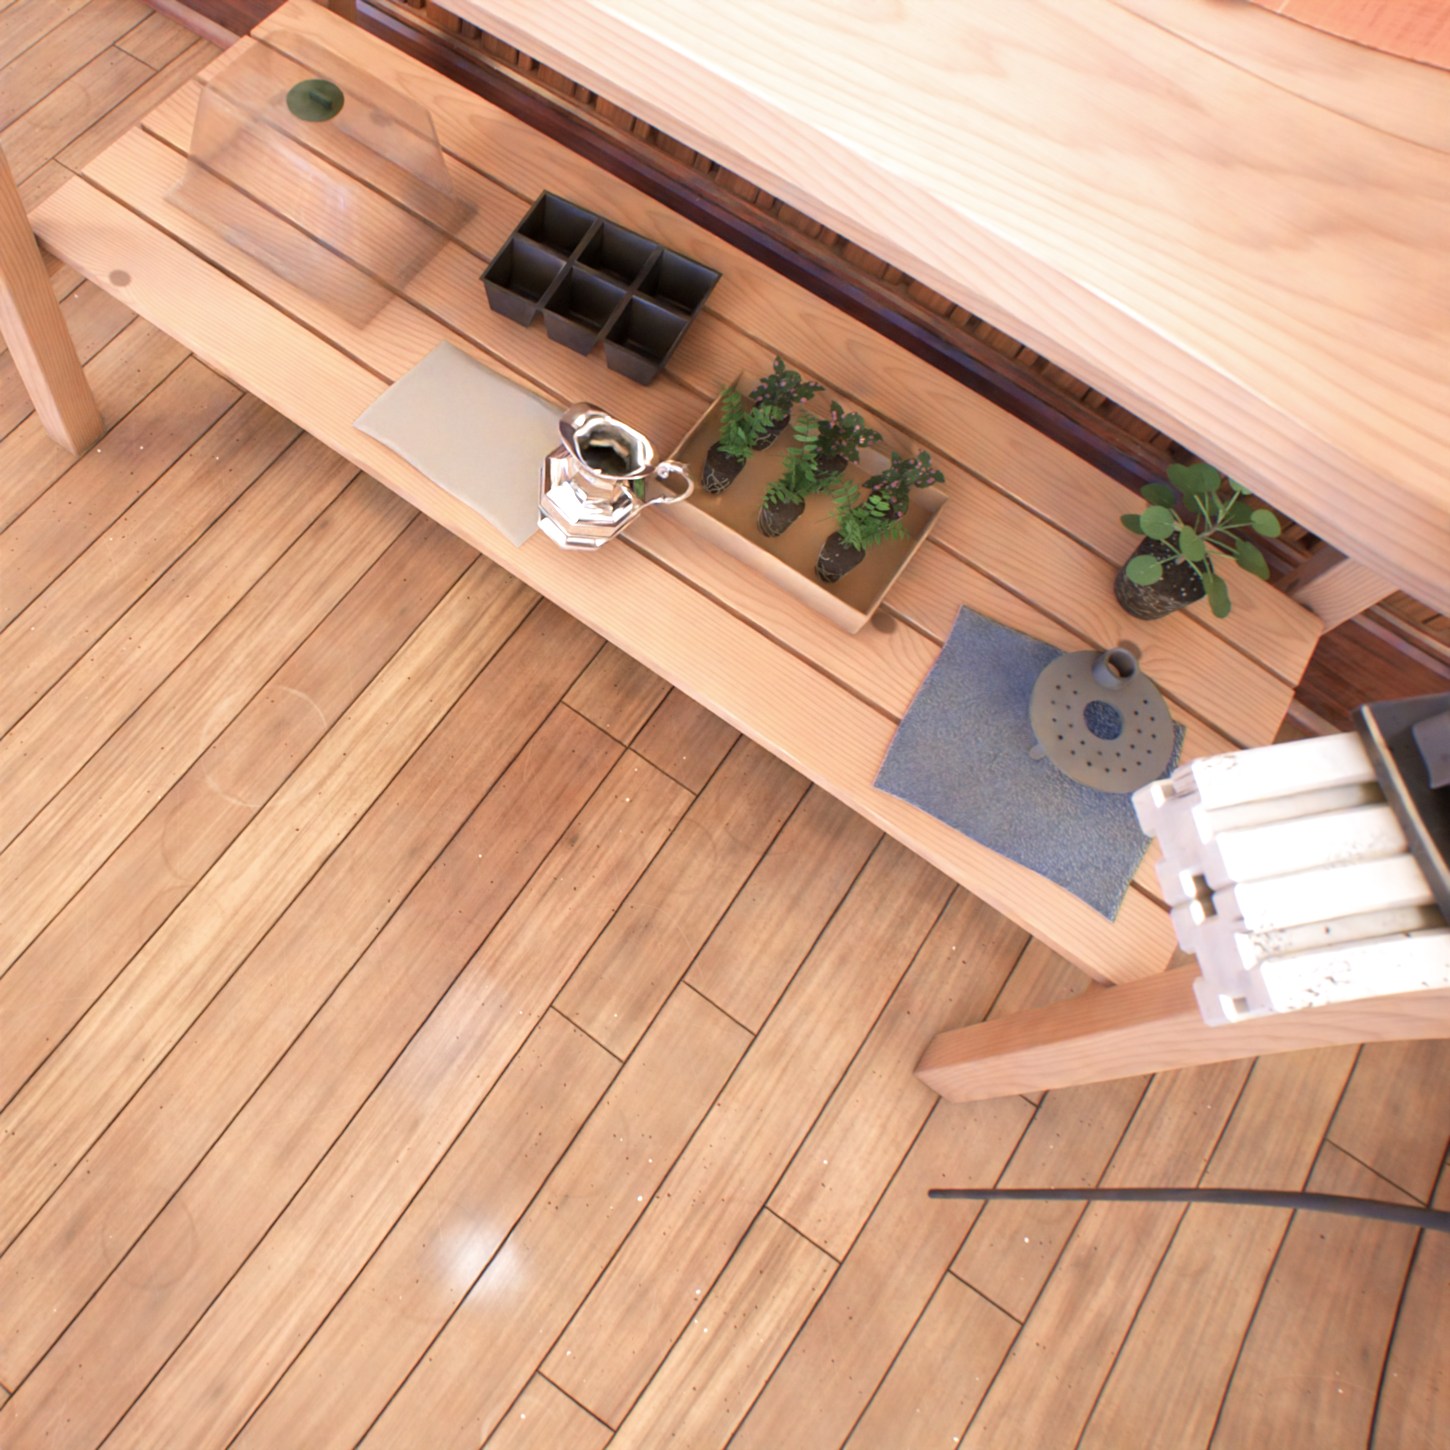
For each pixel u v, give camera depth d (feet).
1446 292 1.254
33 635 4.159
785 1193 3.553
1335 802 0.935
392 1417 3.294
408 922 3.823
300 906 3.830
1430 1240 3.553
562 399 3.449
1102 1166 3.598
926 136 1.306
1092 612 3.224
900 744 3.051
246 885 3.852
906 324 4.101
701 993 3.773
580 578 3.212
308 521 4.368
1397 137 1.345
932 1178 3.578
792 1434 3.298
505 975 3.769
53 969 3.733
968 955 3.841
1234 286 1.246
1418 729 0.917
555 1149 3.581
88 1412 3.269
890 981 3.803
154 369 4.597
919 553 3.275
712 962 3.808
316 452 4.481
